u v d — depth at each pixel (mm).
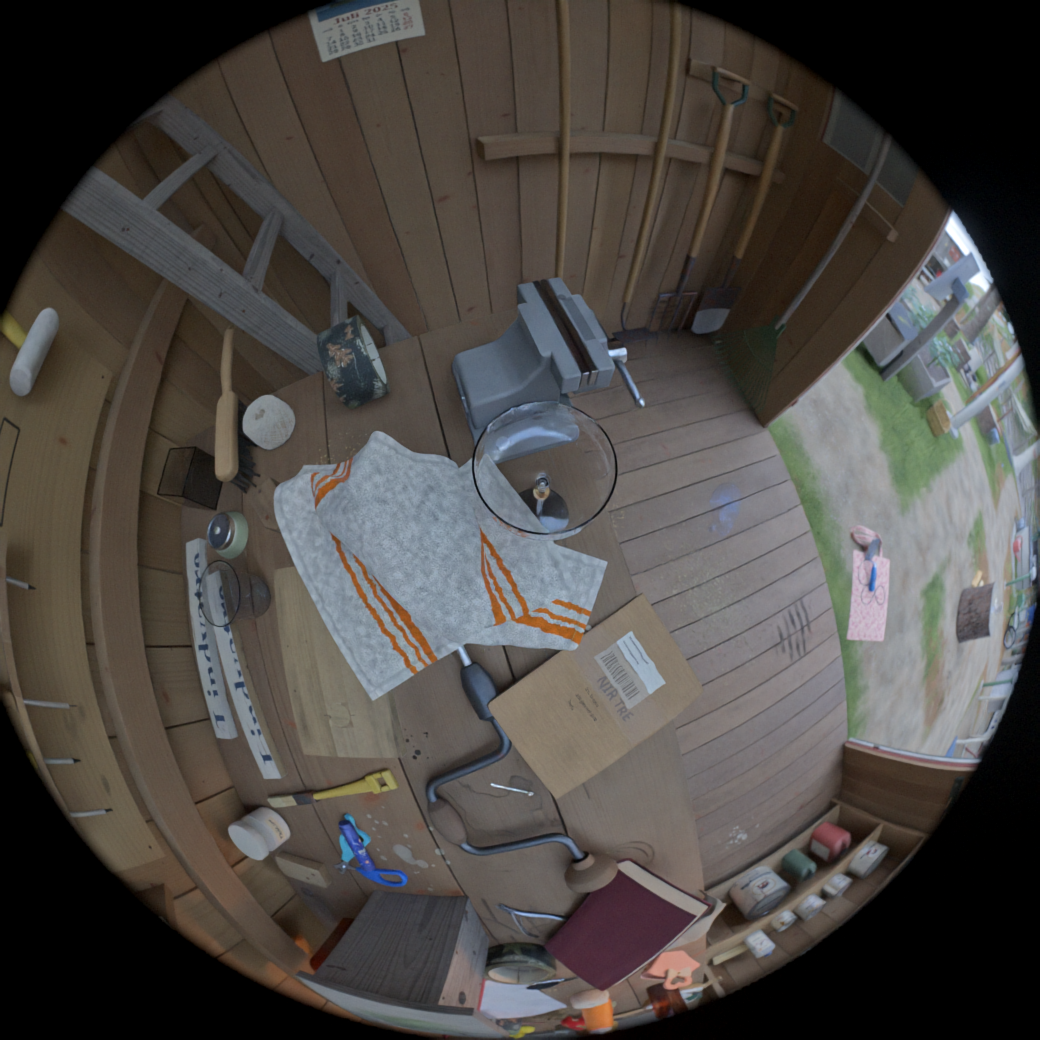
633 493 1313
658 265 1081
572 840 280
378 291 933
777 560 1205
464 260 920
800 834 795
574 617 370
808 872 481
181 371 483
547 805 321
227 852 220
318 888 273
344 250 751
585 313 336
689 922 145
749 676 1096
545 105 457
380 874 291
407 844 308
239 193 391
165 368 433
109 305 252
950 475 1200
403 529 344
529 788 329
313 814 319
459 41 233
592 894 256
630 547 1262
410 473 376
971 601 797
